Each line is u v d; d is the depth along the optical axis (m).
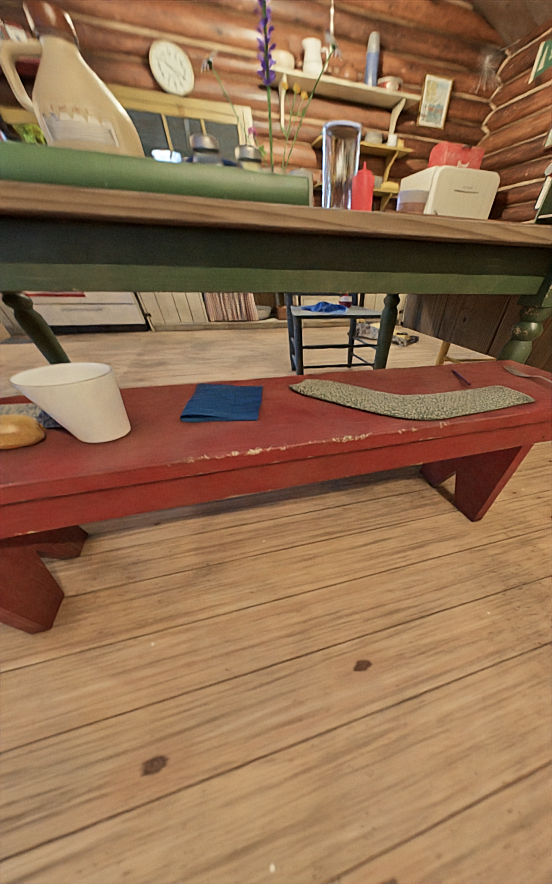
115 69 1.962
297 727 0.423
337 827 0.349
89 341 2.290
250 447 0.351
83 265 0.410
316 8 2.013
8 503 0.309
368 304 2.998
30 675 0.466
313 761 0.394
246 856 0.330
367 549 0.690
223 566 0.641
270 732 0.417
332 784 0.377
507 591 0.610
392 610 0.570
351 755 0.400
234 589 0.597
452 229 0.456
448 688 0.467
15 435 0.315
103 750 0.398
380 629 0.540
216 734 0.414
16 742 0.402
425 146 2.685
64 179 0.327
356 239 0.480
